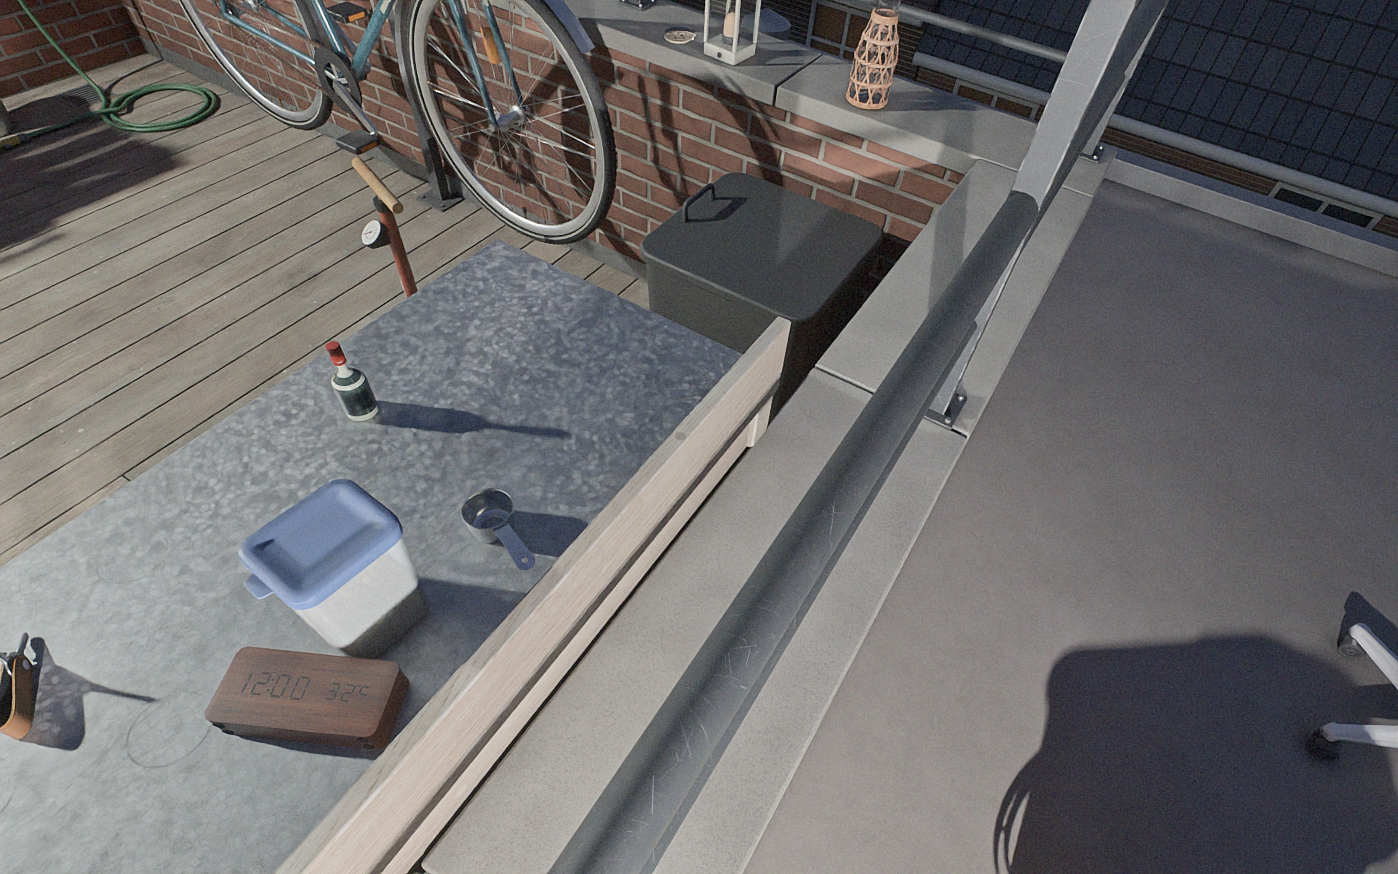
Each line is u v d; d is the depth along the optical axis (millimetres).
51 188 2547
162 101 2978
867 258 1623
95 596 699
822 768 1522
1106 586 1872
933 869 1419
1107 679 1707
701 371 968
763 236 1620
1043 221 1473
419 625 709
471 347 959
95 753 612
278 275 2360
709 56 1838
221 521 763
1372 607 1901
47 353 2064
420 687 671
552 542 781
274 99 2949
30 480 1795
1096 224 2994
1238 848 1492
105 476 1821
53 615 683
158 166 2687
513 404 902
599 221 1942
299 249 2452
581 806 711
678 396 935
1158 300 2691
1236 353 2530
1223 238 3008
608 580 760
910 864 1421
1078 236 2924
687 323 1637
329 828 512
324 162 2797
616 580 778
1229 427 2289
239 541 750
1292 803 1560
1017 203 801
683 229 1611
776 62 1849
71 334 2117
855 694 1631
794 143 1863
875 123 1694
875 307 1249
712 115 1935
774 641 459
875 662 1684
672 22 1955
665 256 1543
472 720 618
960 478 2061
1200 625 1822
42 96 2924
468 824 693
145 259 2352
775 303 1474
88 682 648
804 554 489
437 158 2584
